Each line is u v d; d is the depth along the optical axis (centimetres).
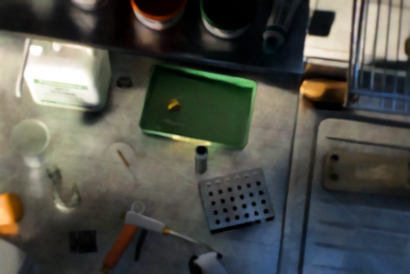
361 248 177.4
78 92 175.6
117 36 145.0
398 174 179.7
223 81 187.6
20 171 180.5
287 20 144.1
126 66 189.2
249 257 175.5
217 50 144.5
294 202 179.6
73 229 176.6
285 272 174.6
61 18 145.9
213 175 181.2
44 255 174.6
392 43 172.4
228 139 183.6
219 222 177.7
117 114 185.4
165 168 181.5
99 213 177.9
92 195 179.1
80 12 146.3
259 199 175.7
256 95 187.6
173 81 187.9
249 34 145.7
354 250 177.0
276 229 177.6
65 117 184.9
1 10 146.1
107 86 183.8
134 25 145.7
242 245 176.3
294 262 175.4
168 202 179.0
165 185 180.2
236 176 181.3
